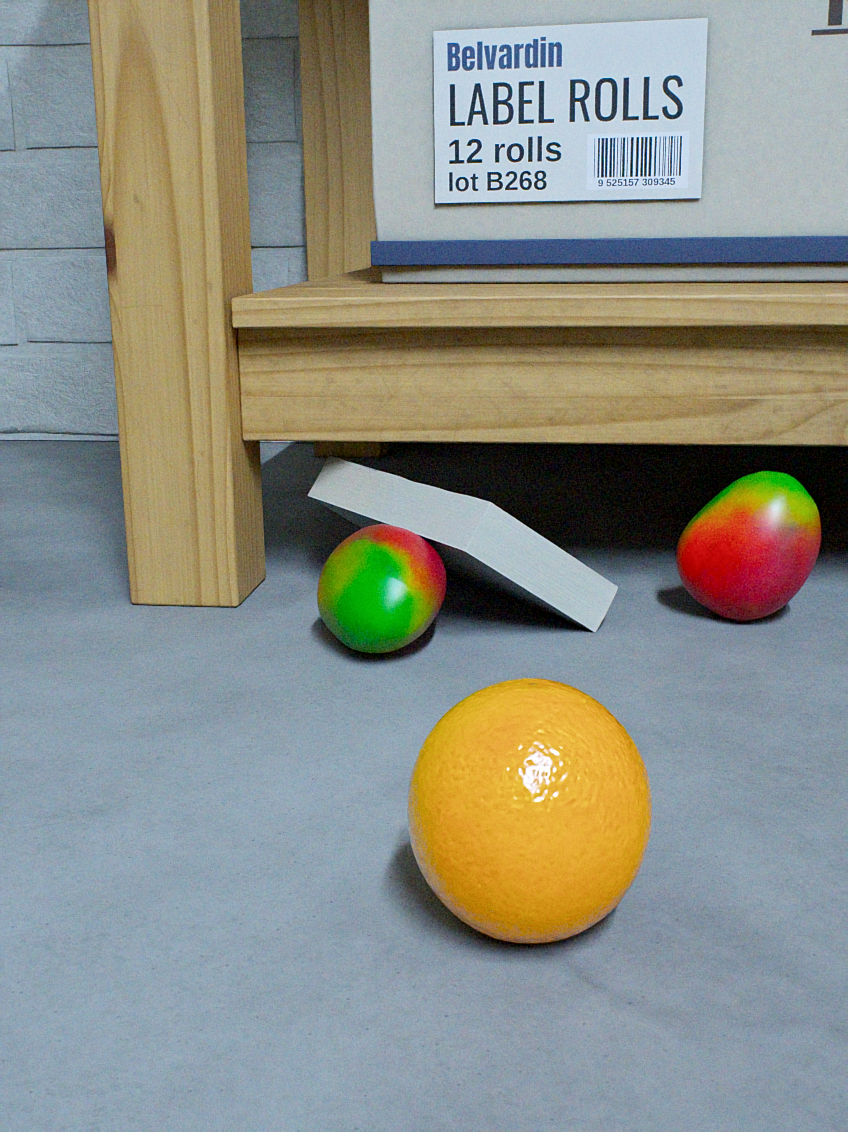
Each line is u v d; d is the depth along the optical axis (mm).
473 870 403
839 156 806
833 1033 386
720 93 812
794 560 742
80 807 543
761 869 483
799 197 817
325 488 831
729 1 799
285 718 636
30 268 1410
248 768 579
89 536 1010
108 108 750
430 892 470
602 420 779
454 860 407
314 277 1280
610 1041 384
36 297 1417
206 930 447
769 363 757
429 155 863
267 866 491
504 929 413
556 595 738
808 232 821
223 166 765
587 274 859
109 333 1415
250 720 634
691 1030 388
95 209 1384
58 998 409
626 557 923
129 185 760
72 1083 369
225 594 815
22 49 1357
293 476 1231
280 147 1344
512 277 871
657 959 426
